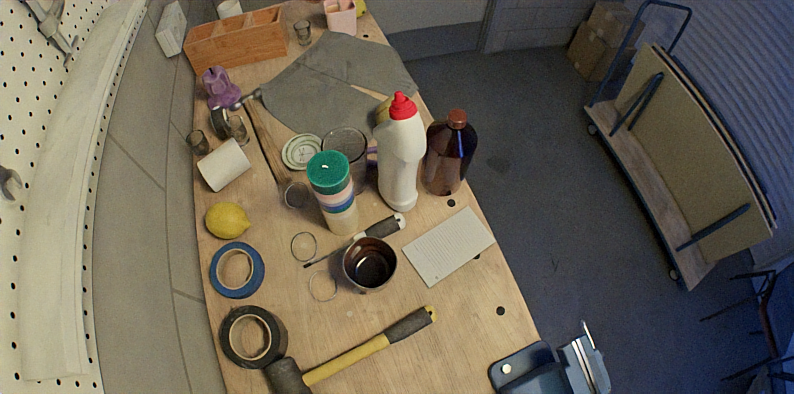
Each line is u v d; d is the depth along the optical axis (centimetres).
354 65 85.3
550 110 199.0
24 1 13.1
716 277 149.5
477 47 217.6
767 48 99.7
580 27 199.5
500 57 219.8
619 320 140.7
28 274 14.2
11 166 14.8
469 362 54.7
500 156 180.6
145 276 39.6
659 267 153.3
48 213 16.6
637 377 126.7
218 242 62.7
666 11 173.5
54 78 21.5
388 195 63.9
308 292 59.4
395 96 43.3
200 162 62.0
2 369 8.7
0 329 10.0
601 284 149.3
